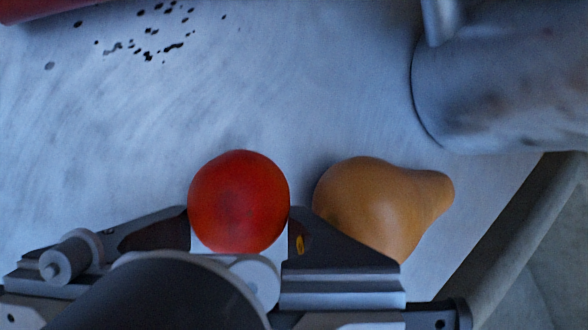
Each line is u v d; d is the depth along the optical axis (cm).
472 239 28.9
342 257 12.5
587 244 42.8
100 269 11.3
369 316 10.1
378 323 9.7
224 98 21.0
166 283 7.4
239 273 9.2
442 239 27.6
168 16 19.7
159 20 19.5
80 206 17.9
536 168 39.8
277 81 22.3
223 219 16.2
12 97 16.6
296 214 17.7
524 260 33.2
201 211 16.6
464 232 28.5
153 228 16.2
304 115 23.0
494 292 31.5
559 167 37.4
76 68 17.9
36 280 10.5
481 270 32.9
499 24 19.4
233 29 21.2
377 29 25.3
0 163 16.4
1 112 16.4
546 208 35.1
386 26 25.6
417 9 26.7
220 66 20.9
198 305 7.1
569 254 46.6
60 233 17.5
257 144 21.7
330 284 11.1
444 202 22.9
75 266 10.2
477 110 21.6
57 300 10.3
